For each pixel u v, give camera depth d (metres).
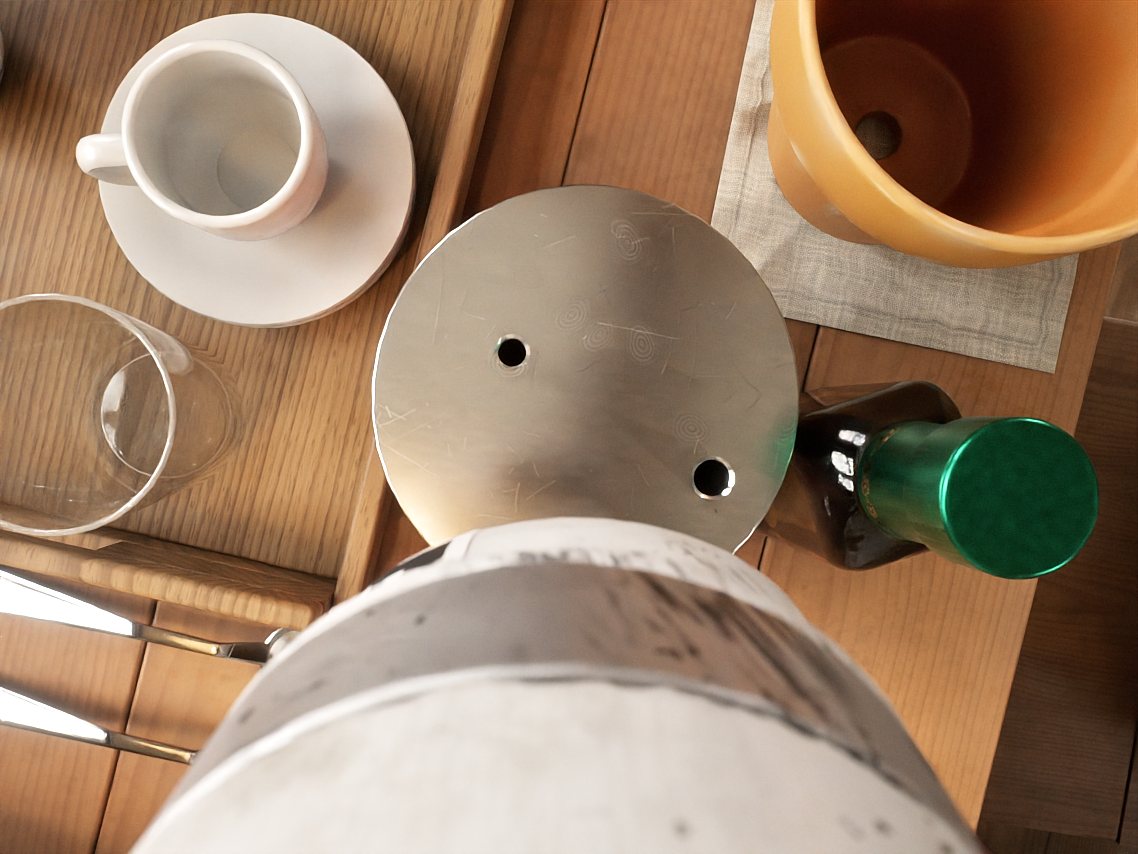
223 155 0.346
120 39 0.366
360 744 0.057
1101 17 0.316
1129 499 0.707
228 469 0.371
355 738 0.058
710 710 0.059
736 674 0.066
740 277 0.267
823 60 0.377
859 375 0.393
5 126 0.364
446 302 0.262
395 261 0.374
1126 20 0.308
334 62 0.348
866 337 0.393
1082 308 0.398
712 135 0.388
